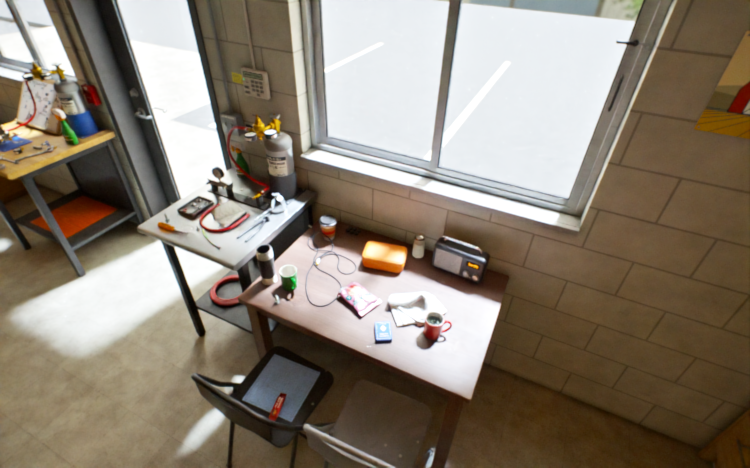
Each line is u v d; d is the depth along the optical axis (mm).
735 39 1171
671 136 1373
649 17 1300
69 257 2787
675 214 1504
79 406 2155
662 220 1536
